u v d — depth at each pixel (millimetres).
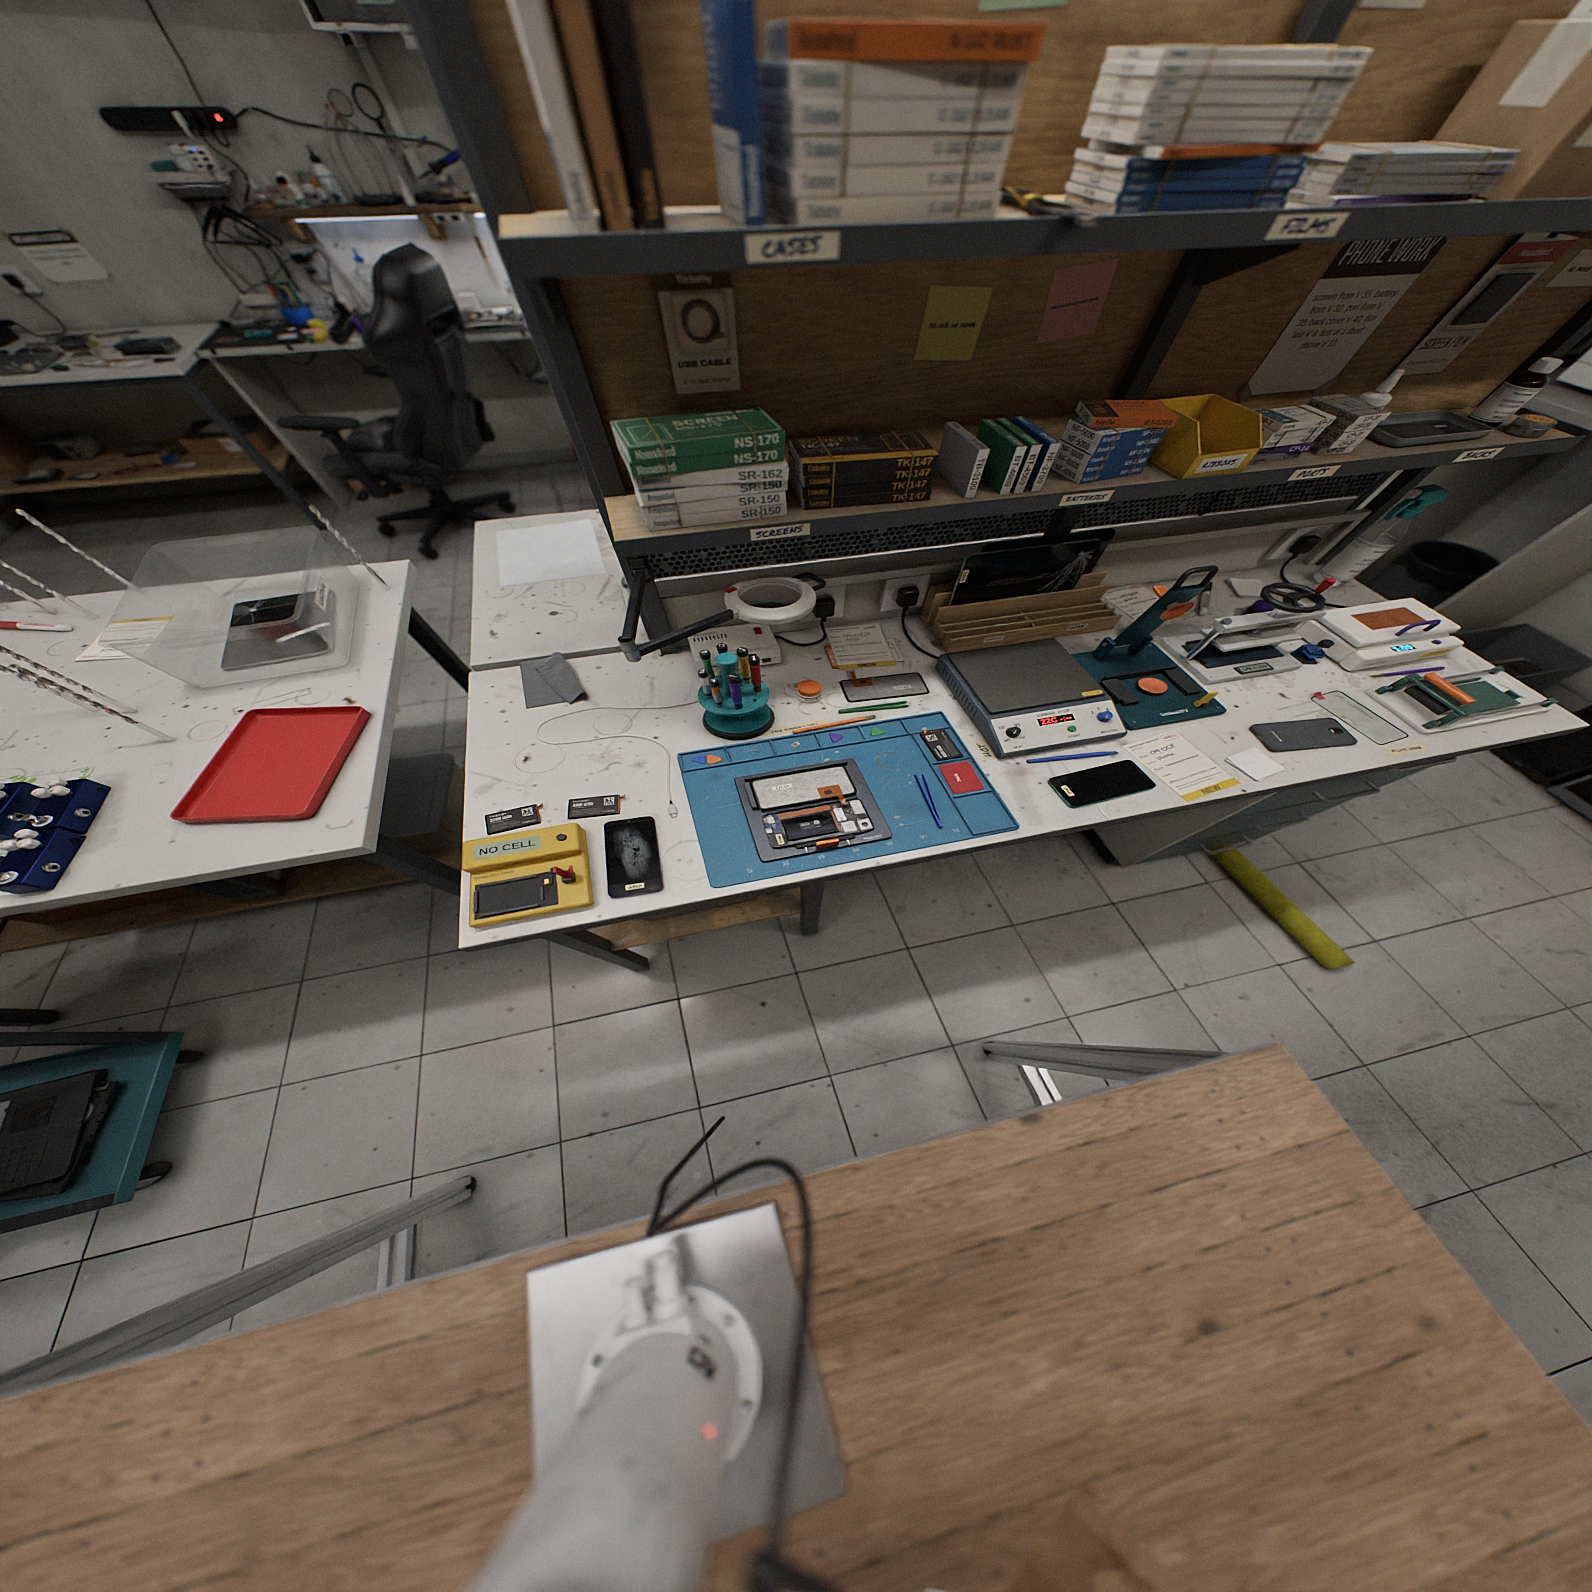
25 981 1366
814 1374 393
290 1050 1275
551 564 1181
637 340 579
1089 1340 412
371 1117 1196
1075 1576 347
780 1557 208
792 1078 1245
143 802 783
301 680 935
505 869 722
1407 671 979
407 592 1105
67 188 1910
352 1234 820
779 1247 435
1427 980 1383
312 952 1414
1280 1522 361
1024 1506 364
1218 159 457
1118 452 709
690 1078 1244
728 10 343
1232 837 1413
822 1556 352
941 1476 372
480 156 432
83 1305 1016
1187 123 434
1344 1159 480
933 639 1037
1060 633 1033
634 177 401
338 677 940
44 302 2139
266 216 1982
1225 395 787
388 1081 1238
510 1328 414
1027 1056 1057
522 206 461
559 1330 406
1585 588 1830
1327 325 723
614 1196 1116
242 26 1706
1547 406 1472
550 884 708
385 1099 1217
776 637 1011
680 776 839
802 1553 353
